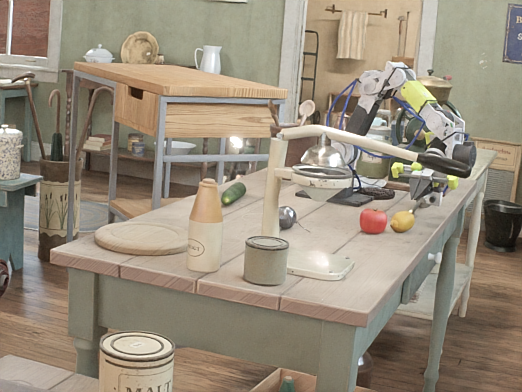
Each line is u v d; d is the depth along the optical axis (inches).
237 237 71.79
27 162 262.14
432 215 86.42
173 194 233.32
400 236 76.60
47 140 263.48
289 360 59.97
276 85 233.88
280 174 63.86
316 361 59.24
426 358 130.27
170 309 62.76
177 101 118.01
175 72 141.92
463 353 133.24
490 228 200.37
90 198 220.33
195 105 120.53
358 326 55.86
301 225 77.83
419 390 118.16
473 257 148.47
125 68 142.99
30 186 155.34
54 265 161.63
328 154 61.86
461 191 101.00
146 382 49.29
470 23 212.48
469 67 214.43
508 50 209.87
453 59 215.57
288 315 59.44
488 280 174.89
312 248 70.27
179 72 142.59
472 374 124.92
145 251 63.98
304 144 97.81
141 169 252.38
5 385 52.58
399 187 98.18
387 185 98.65
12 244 153.86
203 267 61.08
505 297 164.00
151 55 244.55
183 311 62.39
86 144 244.04
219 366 121.65
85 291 64.53
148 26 244.85
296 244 71.12
